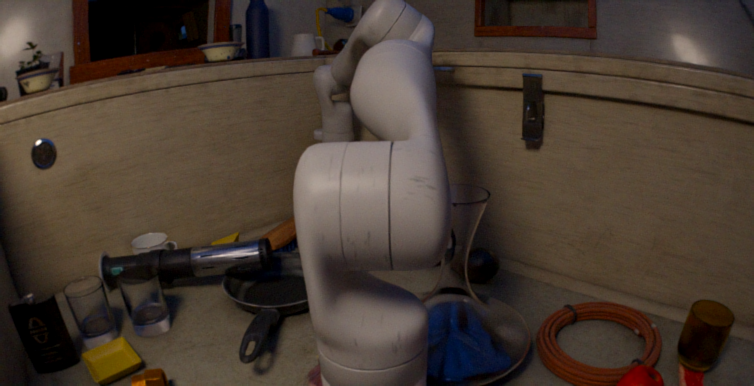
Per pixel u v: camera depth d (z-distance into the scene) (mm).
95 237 746
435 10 1426
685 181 571
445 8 1396
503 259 859
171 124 841
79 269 722
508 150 805
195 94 868
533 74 703
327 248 274
